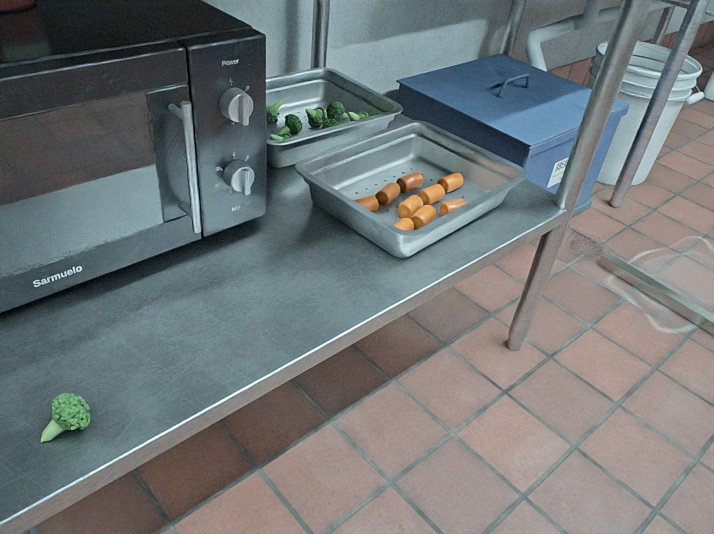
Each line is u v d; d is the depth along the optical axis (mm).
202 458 1003
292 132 1180
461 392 1168
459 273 887
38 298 733
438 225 852
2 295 699
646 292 1464
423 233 832
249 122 809
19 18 713
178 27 739
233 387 672
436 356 1238
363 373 1183
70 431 609
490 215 1009
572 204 1041
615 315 1394
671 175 1992
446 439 1077
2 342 693
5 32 672
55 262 723
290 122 1150
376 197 994
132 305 761
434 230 878
